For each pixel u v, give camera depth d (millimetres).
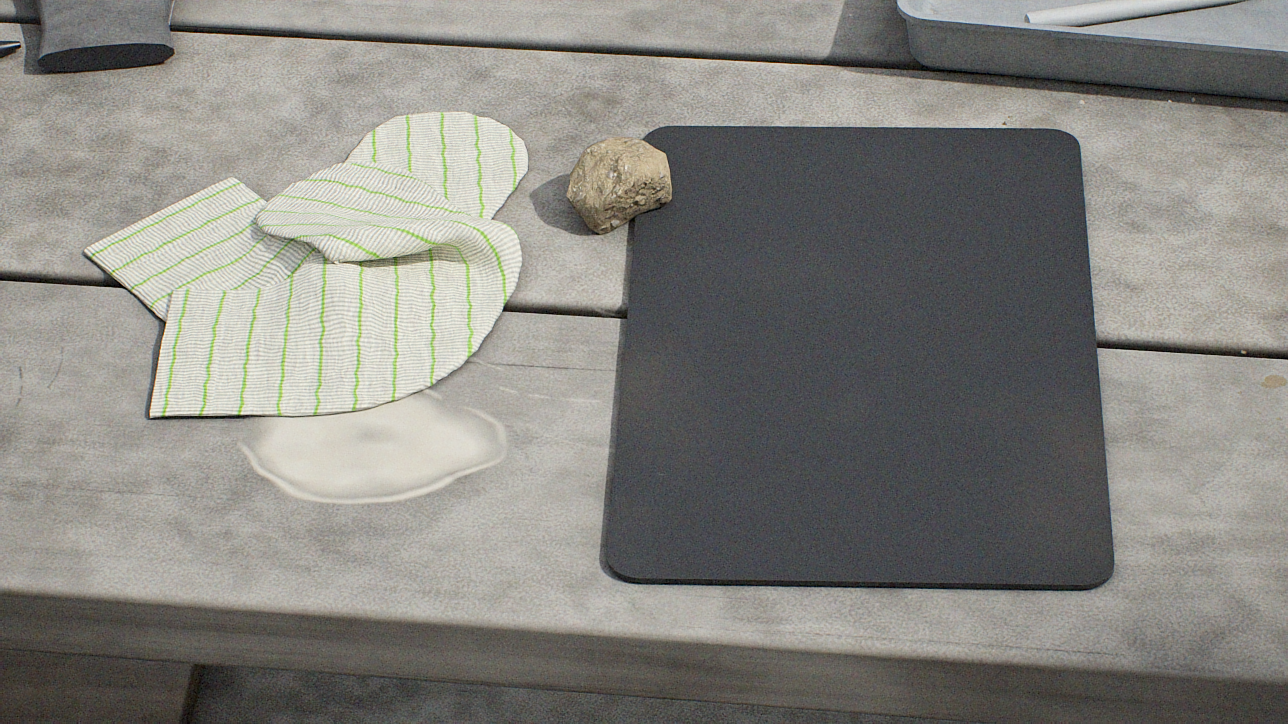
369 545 1594
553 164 1824
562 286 1742
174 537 1602
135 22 1907
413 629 1562
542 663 1565
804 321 1708
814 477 1616
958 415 1648
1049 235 1757
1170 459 1626
